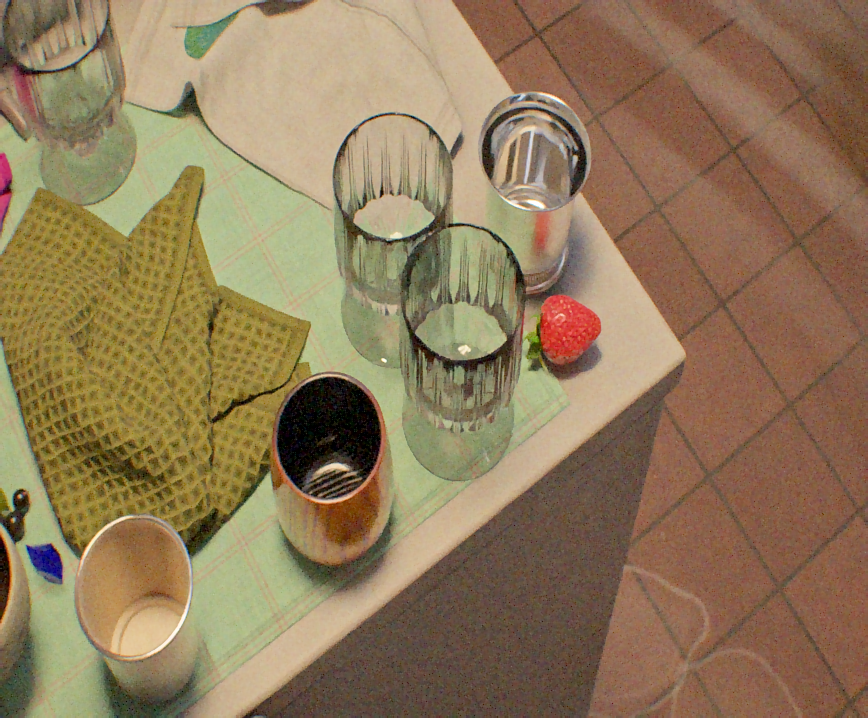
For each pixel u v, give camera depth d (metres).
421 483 0.940
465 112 1.063
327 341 0.981
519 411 0.962
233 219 1.020
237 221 1.019
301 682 0.901
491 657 1.122
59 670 0.881
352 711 0.995
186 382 0.929
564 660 1.267
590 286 1.004
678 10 2.319
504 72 2.257
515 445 0.952
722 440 2.003
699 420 2.015
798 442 2.004
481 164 0.932
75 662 0.883
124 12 1.098
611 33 2.295
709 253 2.129
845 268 2.124
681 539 1.941
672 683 1.857
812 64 2.281
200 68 1.033
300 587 0.908
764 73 2.271
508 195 1.013
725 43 2.294
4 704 0.870
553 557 1.067
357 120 1.052
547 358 0.967
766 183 2.183
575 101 2.237
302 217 1.022
